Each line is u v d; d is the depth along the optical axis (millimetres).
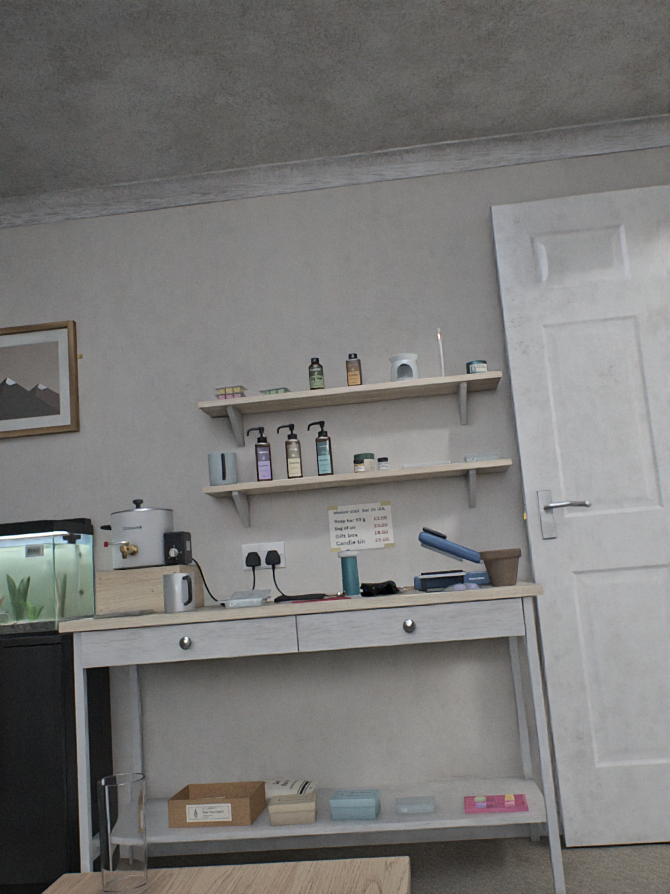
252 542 2722
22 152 2626
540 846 2397
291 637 2164
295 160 2818
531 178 2807
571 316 2572
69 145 2608
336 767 2592
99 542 2775
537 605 2462
